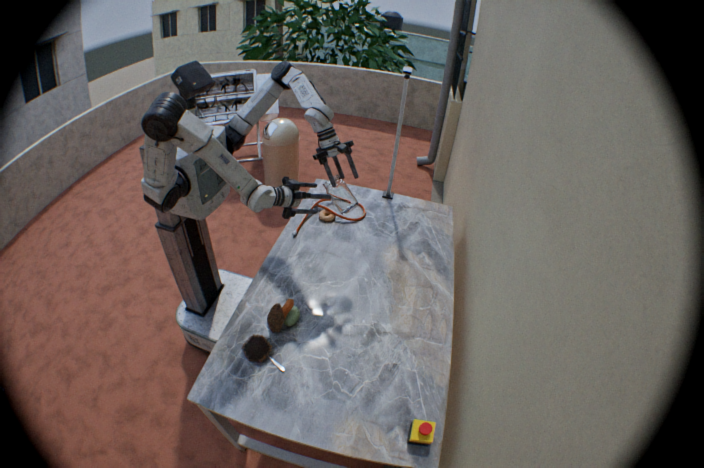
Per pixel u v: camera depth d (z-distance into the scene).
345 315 1.214
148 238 2.535
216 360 1.019
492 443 0.644
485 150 1.611
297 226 1.561
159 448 1.305
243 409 0.900
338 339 1.132
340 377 1.019
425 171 3.722
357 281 1.347
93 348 1.672
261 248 2.549
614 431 0.265
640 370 0.263
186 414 1.495
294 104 5.146
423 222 1.686
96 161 3.550
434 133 3.472
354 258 1.448
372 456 0.817
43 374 1.404
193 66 0.938
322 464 1.208
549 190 0.724
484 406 0.796
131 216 2.751
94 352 1.652
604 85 0.439
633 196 0.358
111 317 1.887
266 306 1.216
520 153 1.007
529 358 0.632
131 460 1.202
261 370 1.013
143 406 1.470
